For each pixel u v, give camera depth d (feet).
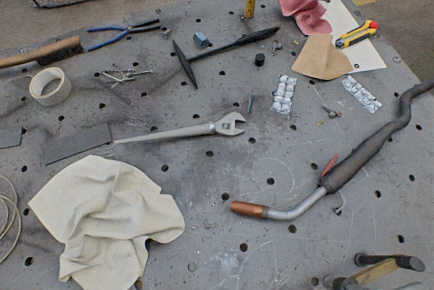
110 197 1.595
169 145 1.759
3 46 5.940
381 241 1.494
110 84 1.972
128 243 1.439
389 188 1.633
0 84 1.987
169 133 1.682
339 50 2.124
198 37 2.055
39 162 1.704
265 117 1.853
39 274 1.412
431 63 4.168
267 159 1.717
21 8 6.502
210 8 2.329
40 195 1.605
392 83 1.992
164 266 1.448
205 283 1.412
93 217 1.489
